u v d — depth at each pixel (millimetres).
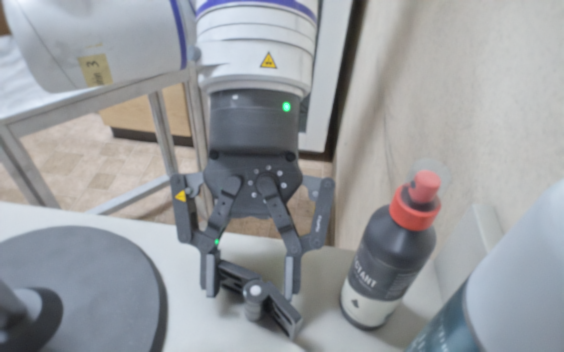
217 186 295
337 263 354
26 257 318
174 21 345
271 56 257
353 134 1184
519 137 274
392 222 228
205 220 1291
